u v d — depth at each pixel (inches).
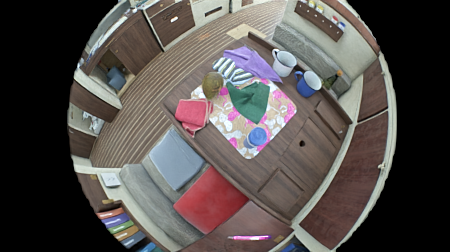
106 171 16.70
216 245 11.67
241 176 16.52
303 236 9.62
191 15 48.82
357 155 11.41
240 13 65.53
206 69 20.46
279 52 18.02
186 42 57.96
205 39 58.16
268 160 17.03
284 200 15.37
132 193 18.76
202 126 18.04
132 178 19.75
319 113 17.90
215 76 16.41
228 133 17.77
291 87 19.76
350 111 20.64
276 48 20.00
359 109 16.52
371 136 9.91
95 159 41.41
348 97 24.77
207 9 52.40
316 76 17.23
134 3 28.46
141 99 49.99
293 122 18.33
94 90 27.65
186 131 16.55
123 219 8.23
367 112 13.25
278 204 15.24
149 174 26.24
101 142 44.30
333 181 13.23
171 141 27.24
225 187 22.32
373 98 12.24
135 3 29.08
